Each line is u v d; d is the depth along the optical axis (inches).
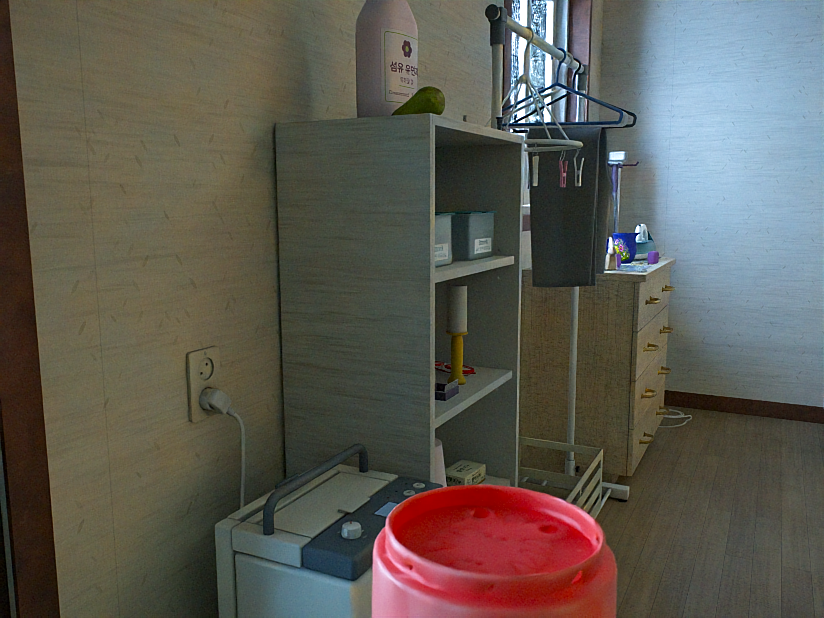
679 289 143.57
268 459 55.48
